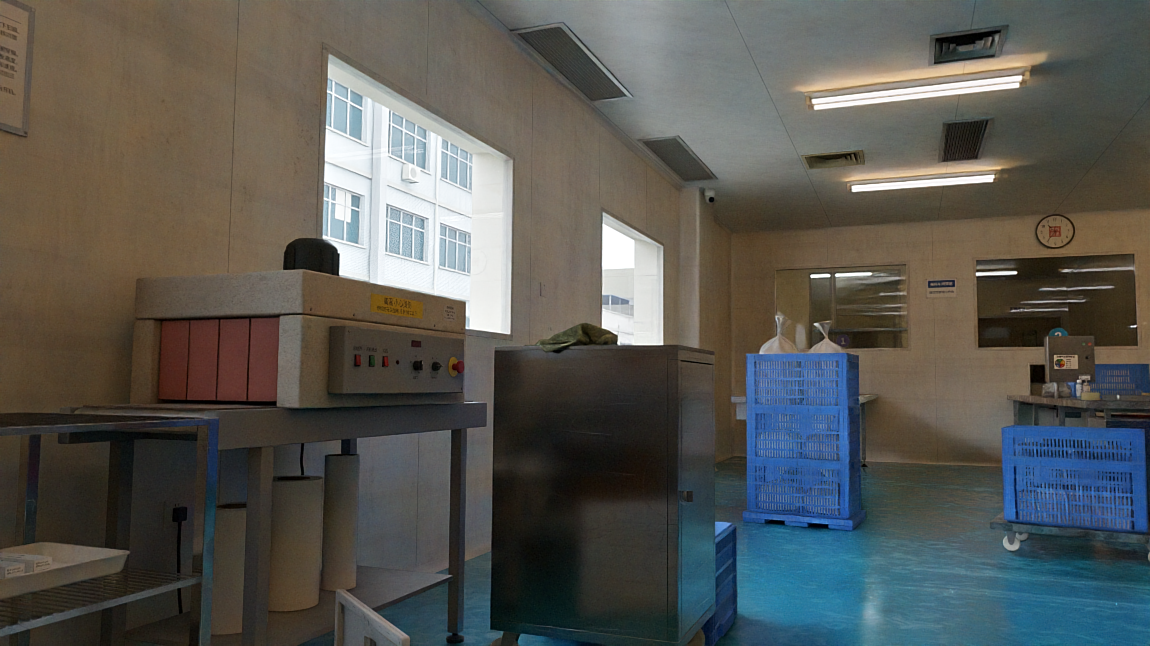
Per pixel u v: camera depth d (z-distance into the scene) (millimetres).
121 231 2314
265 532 1915
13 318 2030
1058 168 7225
